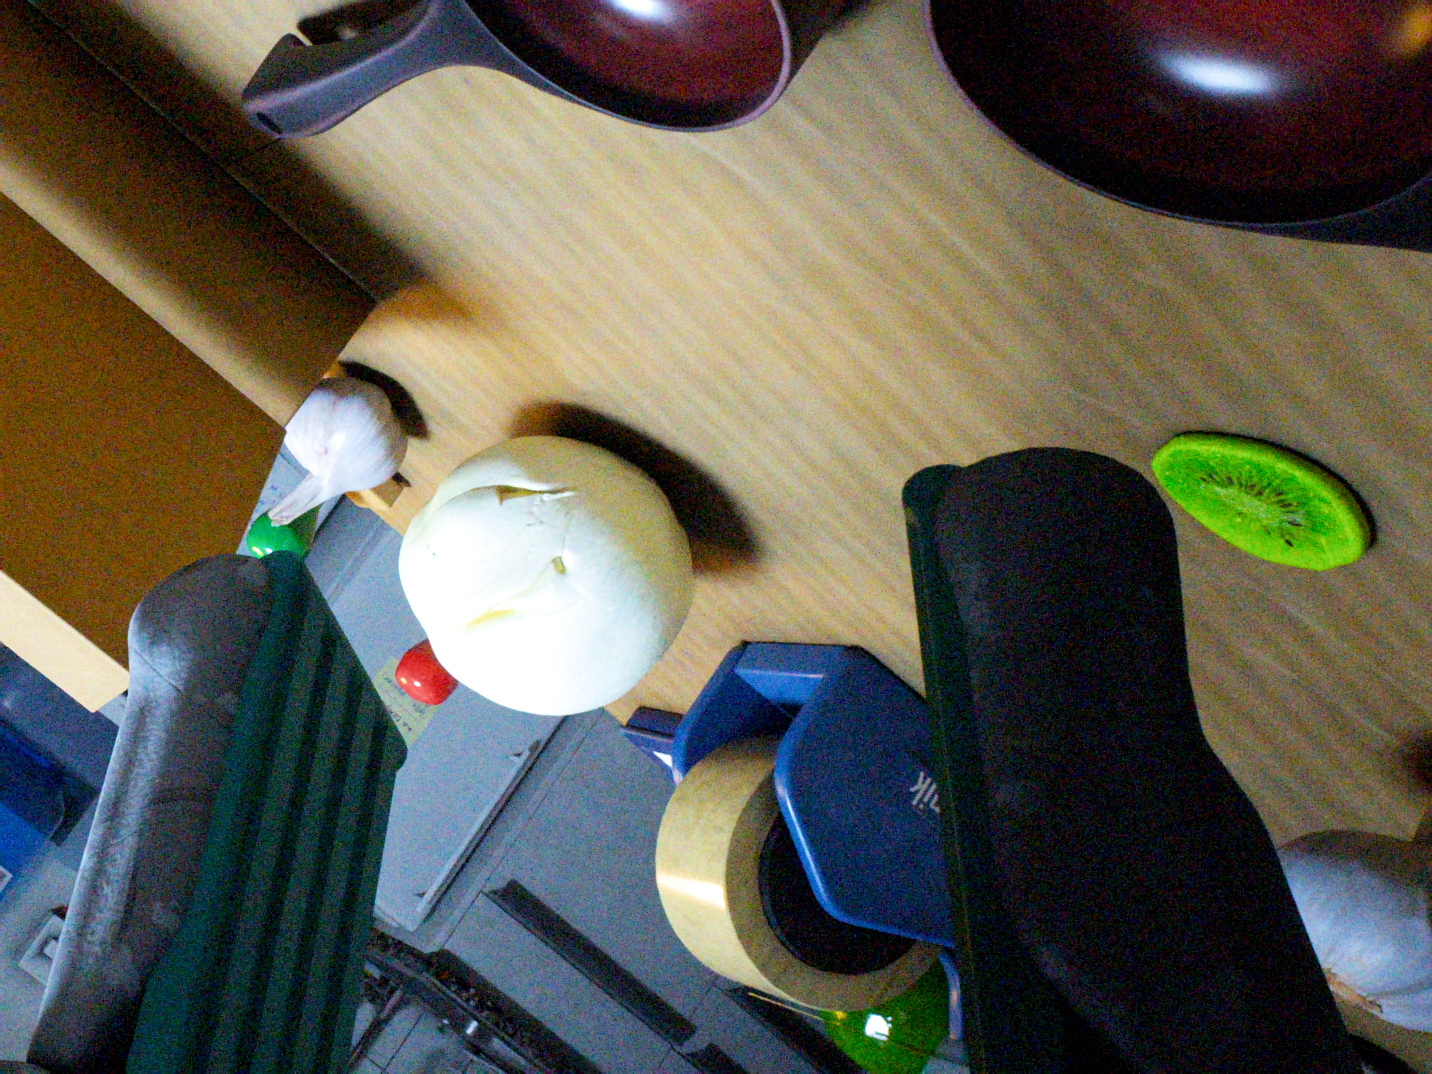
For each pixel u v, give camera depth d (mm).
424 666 884
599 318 599
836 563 642
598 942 3168
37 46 676
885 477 567
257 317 694
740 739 741
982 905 89
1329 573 462
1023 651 96
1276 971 86
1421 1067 688
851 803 684
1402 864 470
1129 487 100
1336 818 567
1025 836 89
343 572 3118
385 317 714
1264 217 328
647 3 426
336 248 687
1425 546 429
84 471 618
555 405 681
